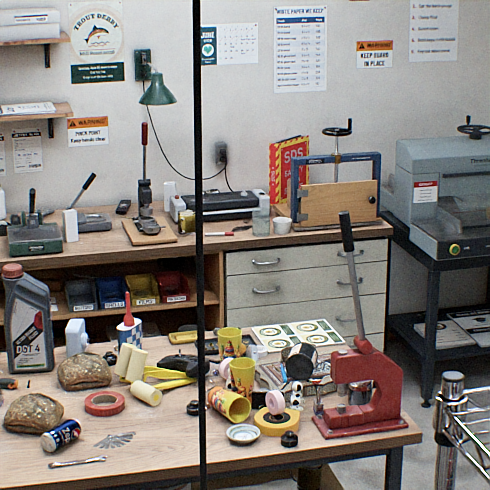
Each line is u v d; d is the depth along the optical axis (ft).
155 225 15.511
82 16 16.202
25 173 16.729
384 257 16.100
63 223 15.333
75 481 9.215
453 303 19.426
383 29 17.487
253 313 15.834
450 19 17.722
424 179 16.111
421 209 16.252
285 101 17.446
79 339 11.470
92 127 16.773
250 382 10.511
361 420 10.029
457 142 16.320
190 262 17.261
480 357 18.484
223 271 15.661
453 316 18.114
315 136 17.763
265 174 17.746
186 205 16.071
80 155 16.866
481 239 15.450
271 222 16.181
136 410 10.471
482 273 19.391
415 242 16.107
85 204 17.130
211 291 16.003
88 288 15.885
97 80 16.565
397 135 18.129
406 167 16.199
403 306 19.175
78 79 16.485
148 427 10.132
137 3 16.357
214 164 17.471
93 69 16.497
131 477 9.340
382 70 17.702
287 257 15.696
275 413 10.103
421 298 19.220
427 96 18.049
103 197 17.170
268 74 17.234
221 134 17.346
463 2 17.692
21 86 16.297
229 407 10.112
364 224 15.921
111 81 16.626
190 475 9.482
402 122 18.079
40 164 16.742
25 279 10.985
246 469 9.793
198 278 4.694
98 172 17.024
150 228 15.311
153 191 17.351
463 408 3.948
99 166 16.998
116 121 16.846
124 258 15.001
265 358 11.633
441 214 16.168
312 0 17.037
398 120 18.049
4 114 15.566
